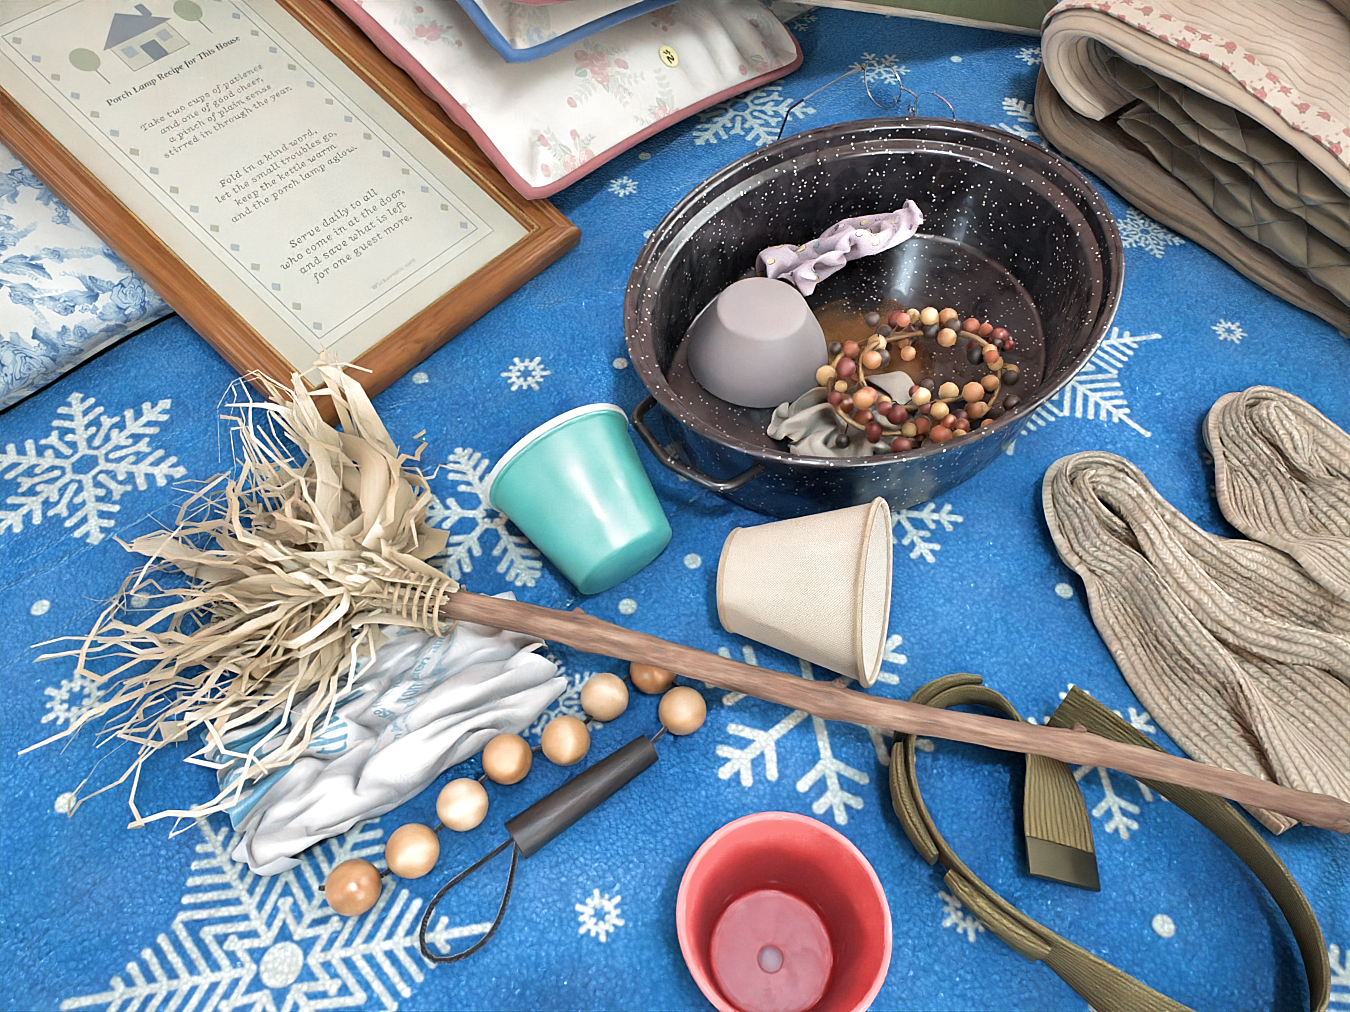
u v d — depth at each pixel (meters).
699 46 0.998
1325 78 0.835
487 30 0.813
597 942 0.574
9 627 0.690
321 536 0.643
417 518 0.705
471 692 0.627
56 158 0.802
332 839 0.607
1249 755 0.634
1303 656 0.648
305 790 0.604
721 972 0.558
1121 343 0.857
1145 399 0.819
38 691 0.663
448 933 0.576
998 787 0.629
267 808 0.599
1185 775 0.555
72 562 0.721
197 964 0.565
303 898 0.587
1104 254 0.776
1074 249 0.810
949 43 1.131
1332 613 0.681
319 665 0.615
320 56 0.924
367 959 0.567
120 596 0.700
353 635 0.689
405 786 0.607
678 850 0.605
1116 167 0.960
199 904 0.584
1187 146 0.911
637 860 0.602
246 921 0.579
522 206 0.900
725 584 0.640
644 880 0.595
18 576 0.714
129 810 0.616
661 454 0.687
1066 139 0.995
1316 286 0.867
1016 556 0.729
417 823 0.590
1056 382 0.685
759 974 0.557
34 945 0.571
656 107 0.957
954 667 0.677
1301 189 0.823
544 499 0.654
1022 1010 0.555
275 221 0.847
